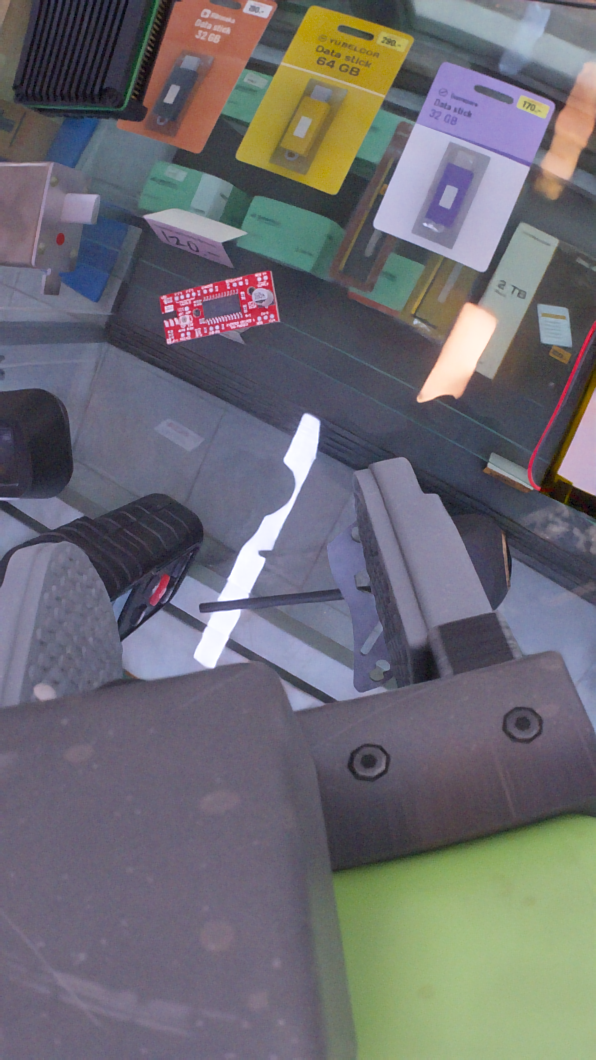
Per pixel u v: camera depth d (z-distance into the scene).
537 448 0.217
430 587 0.091
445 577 0.092
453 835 0.059
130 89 0.201
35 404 0.253
